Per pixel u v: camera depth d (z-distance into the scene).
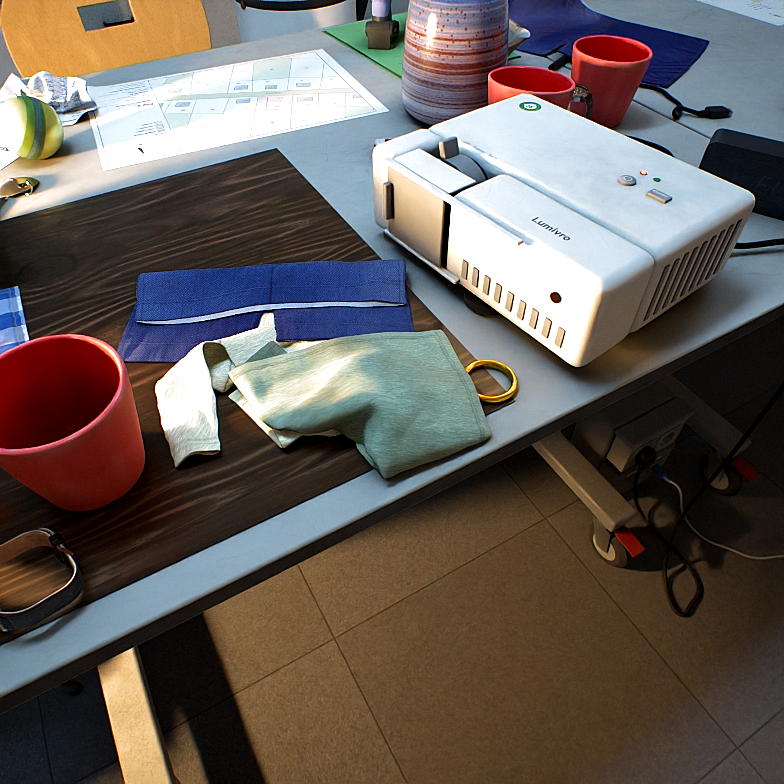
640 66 0.789
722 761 0.964
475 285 0.569
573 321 0.487
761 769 0.955
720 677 1.051
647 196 0.534
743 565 1.192
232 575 0.409
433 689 1.042
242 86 0.970
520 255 0.501
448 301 0.602
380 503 0.446
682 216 0.512
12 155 0.818
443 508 1.285
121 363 0.409
